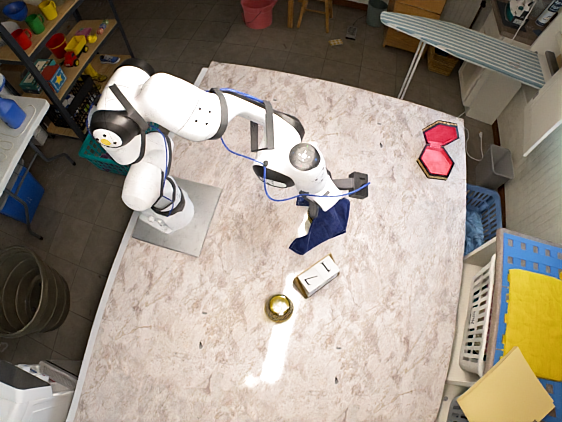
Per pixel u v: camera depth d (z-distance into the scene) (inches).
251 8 102.55
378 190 53.19
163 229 49.80
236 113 29.67
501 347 38.36
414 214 51.58
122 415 39.67
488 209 79.24
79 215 84.71
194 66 104.98
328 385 42.04
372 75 103.23
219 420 40.08
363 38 110.77
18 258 69.00
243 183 53.71
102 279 78.00
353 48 108.35
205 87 61.68
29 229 75.65
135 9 121.39
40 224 83.63
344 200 50.90
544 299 40.20
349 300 46.62
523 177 74.13
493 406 34.30
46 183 88.79
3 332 59.03
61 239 81.96
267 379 42.47
